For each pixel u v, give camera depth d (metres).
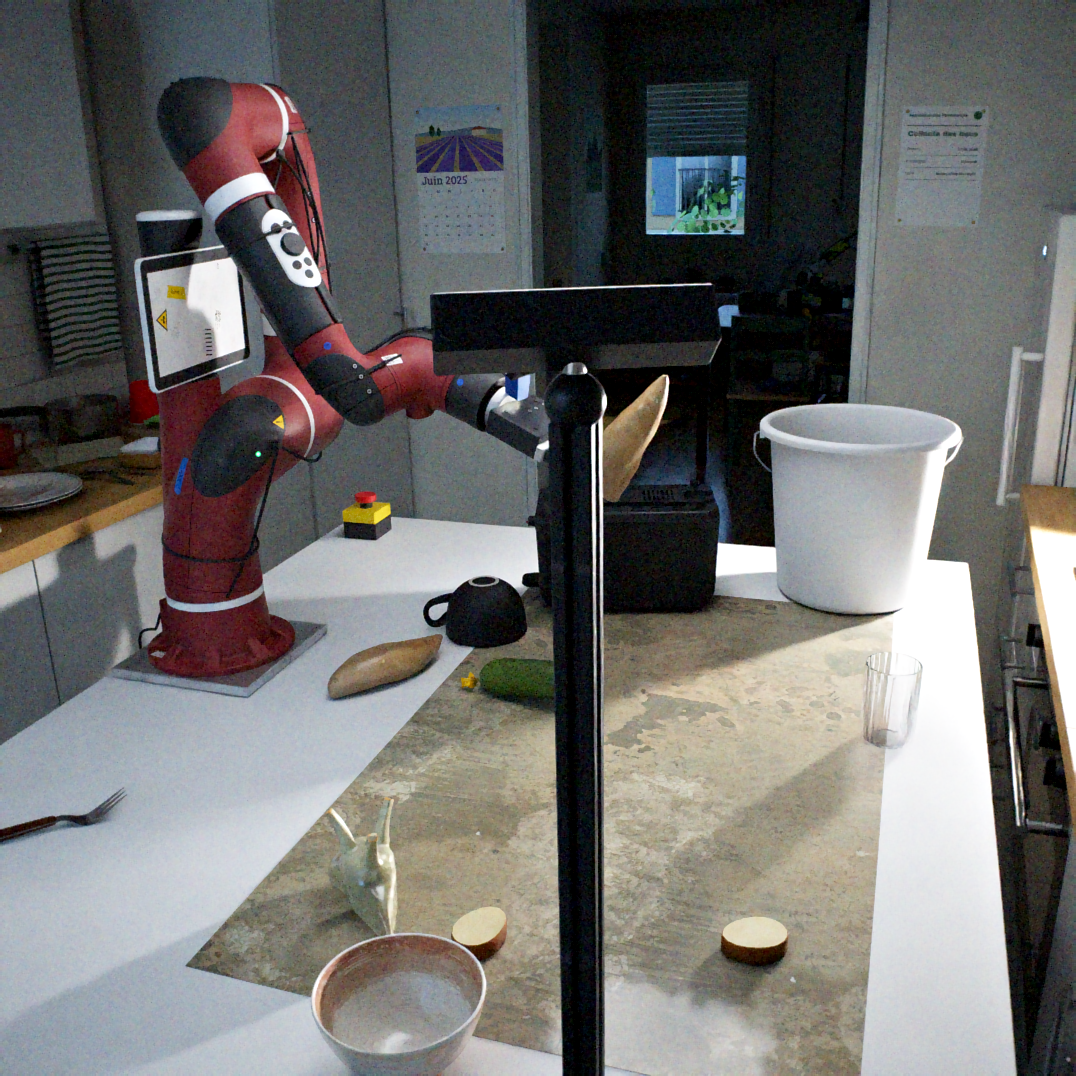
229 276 1.497
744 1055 0.852
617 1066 0.846
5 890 1.070
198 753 1.324
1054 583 1.712
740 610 1.705
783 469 1.660
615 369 8.142
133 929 1.013
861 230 2.889
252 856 1.122
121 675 1.522
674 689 1.457
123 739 1.360
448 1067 0.849
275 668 1.524
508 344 0.461
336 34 2.900
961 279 2.848
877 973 0.936
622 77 7.467
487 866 1.098
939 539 3.084
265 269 1.347
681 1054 0.856
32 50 2.262
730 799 1.202
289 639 1.580
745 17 7.079
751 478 5.565
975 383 2.918
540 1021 0.894
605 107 7.407
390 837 1.149
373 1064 0.766
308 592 1.822
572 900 0.569
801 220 7.371
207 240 2.894
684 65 7.291
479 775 1.263
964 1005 0.895
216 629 1.508
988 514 3.015
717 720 1.373
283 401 1.457
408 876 1.085
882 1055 0.847
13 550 1.998
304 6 2.746
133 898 1.058
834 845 1.115
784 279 7.263
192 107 1.328
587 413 0.479
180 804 1.217
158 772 1.283
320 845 1.138
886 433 1.791
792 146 7.239
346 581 1.867
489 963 0.962
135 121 2.855
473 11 3.055
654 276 7.834
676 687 1.462
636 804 1.198
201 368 1.439
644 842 1.130
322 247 1.557
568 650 0.522
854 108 7.033
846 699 1.417
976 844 1.109
